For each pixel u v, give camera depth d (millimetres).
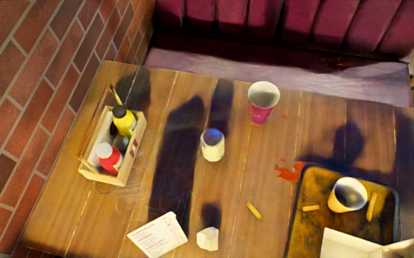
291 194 890
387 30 1370
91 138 1011
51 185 944
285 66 1456
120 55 1301
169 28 1624
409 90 1363
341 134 967
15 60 752
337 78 1409
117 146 911
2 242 813
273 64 1465
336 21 1376
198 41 1558
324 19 1382
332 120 991
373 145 944
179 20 1569
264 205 880
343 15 1346
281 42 1537
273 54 1493
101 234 869
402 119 979
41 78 852
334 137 964
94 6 1047
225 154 958
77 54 998
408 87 1368
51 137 940
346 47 1471
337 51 1492
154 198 907
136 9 1378
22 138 820
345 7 1317
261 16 1443
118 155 861
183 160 957
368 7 1294
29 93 817
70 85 990
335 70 1429
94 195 922
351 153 937
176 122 1020
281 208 873
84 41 1024
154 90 1084
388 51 1432
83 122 1041
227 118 1016
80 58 1019
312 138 966
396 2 1253
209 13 1496
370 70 1418
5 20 703
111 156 841
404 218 842
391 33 1362
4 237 817
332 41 1459
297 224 845
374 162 920
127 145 920
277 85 1410
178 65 1495
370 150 937
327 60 1458
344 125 981
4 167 776
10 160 792
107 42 1175
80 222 887
